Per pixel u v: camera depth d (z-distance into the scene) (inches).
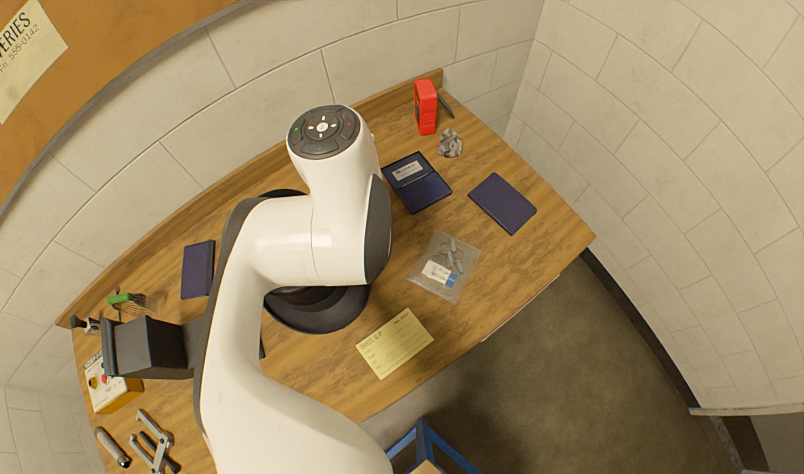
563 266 23.78
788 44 8.07
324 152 9.37
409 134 30.23
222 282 8.76
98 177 15.62
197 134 20.50
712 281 28.67
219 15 13.99
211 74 17.54
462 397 45.06
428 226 25.59
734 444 31.21
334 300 21.74
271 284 10.97
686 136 24.81
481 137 30.01
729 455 30.79
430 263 23.38
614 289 50.08
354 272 10.61
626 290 47.21
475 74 36.77
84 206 15.85
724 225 24.36
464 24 28.29
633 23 22.73
